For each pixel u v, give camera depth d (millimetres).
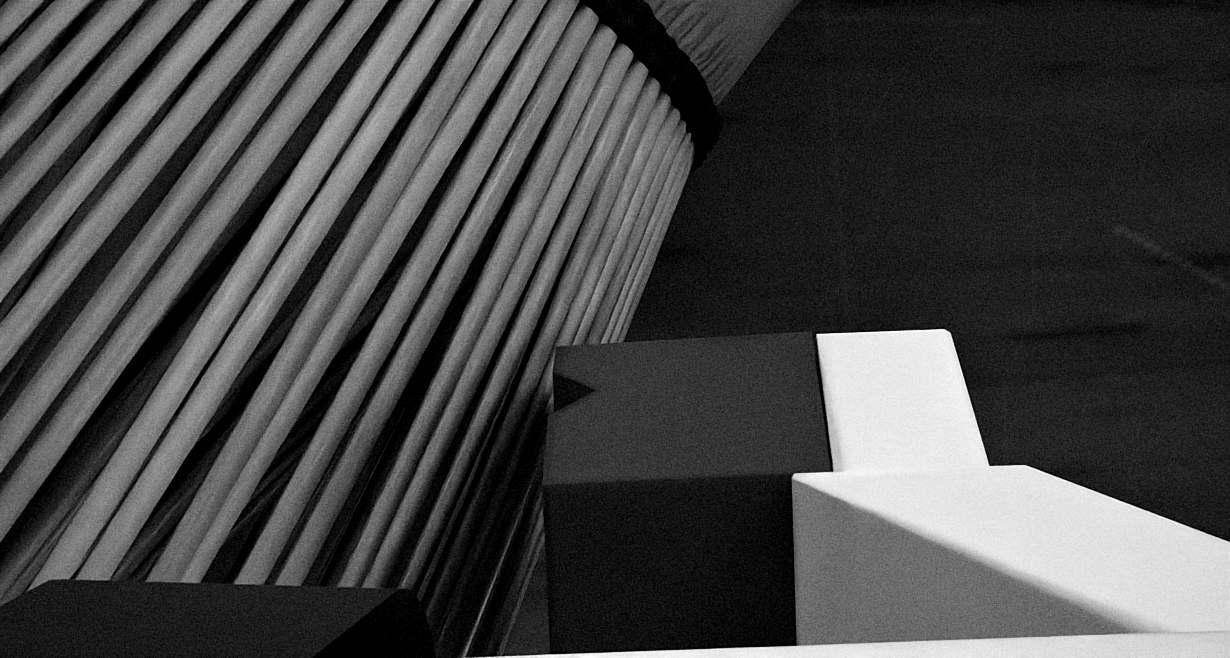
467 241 109
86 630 63
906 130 151
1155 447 151
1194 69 152
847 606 95
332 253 115
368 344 107
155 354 132
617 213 116
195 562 103
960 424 101
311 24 107
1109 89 151
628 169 117
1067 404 151
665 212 121
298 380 105
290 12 112
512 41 111
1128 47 151
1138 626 82
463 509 134
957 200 151
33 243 102
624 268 118
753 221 150
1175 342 152
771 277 150
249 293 104
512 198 118
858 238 150
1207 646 63
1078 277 151
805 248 150
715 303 150
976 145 151
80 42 105
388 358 120
